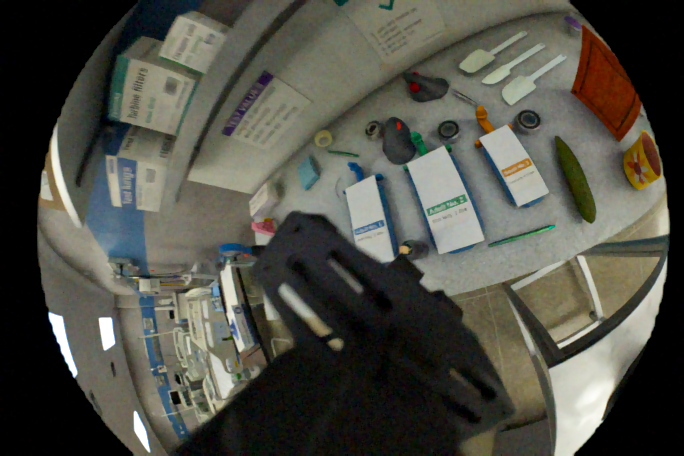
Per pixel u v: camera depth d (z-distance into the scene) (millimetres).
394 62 418
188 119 199
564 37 161
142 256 1160
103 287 1696
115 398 891
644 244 146
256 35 135
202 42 143
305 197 631
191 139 232
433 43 364
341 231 524
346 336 73
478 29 307
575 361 158
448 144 353
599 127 171
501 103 303
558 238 238
